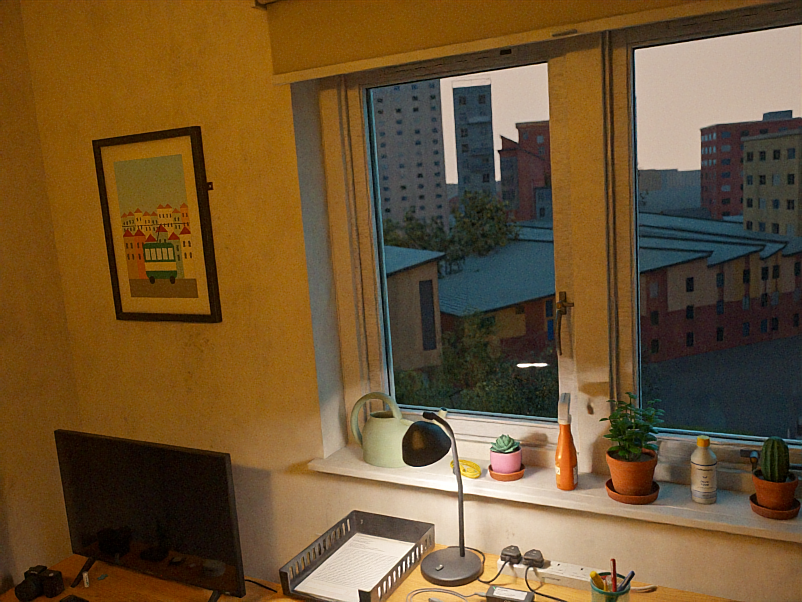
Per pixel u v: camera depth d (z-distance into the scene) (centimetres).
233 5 195.5
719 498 165.3
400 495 197.7
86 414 255.6
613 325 177.4
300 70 186.4
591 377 180.4
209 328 220.4
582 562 175.7
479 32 162.9
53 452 247.6
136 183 222.3
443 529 193.0
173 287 222.6
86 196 236.0
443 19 166.4
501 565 173.4
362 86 201.1
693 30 159.4
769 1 135.1
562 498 171.1
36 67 236.5
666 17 143.7
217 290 215.2
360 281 210.7
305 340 203.8
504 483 182.1
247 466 223.0
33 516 241.3
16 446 235.6
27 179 237.9
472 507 187.6
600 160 170.2
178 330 226.8
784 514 152.5
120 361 242.2
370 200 206.3
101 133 227.7
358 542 192.5
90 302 244.1
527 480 182.8
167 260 221.8
